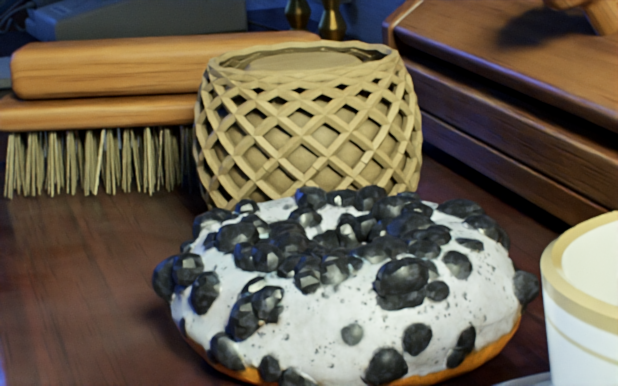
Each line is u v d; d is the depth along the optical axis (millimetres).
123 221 464
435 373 311
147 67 490
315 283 307
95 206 484
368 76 408
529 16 466
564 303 194
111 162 496
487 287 317
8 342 361
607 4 413
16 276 413
